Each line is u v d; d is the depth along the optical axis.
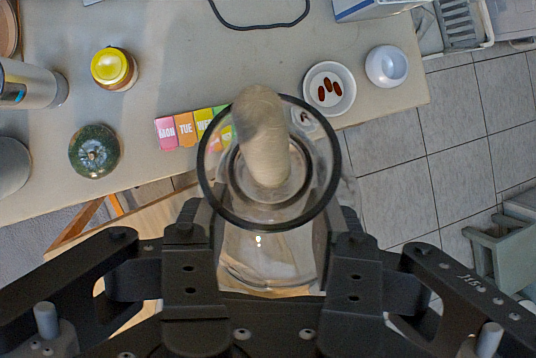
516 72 1.753
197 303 0.088
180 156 0.634
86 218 0.934
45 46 0.569
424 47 1.340
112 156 0.571
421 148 1.690
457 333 0.105
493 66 1.722
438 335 0.112
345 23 0.661
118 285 0.122
